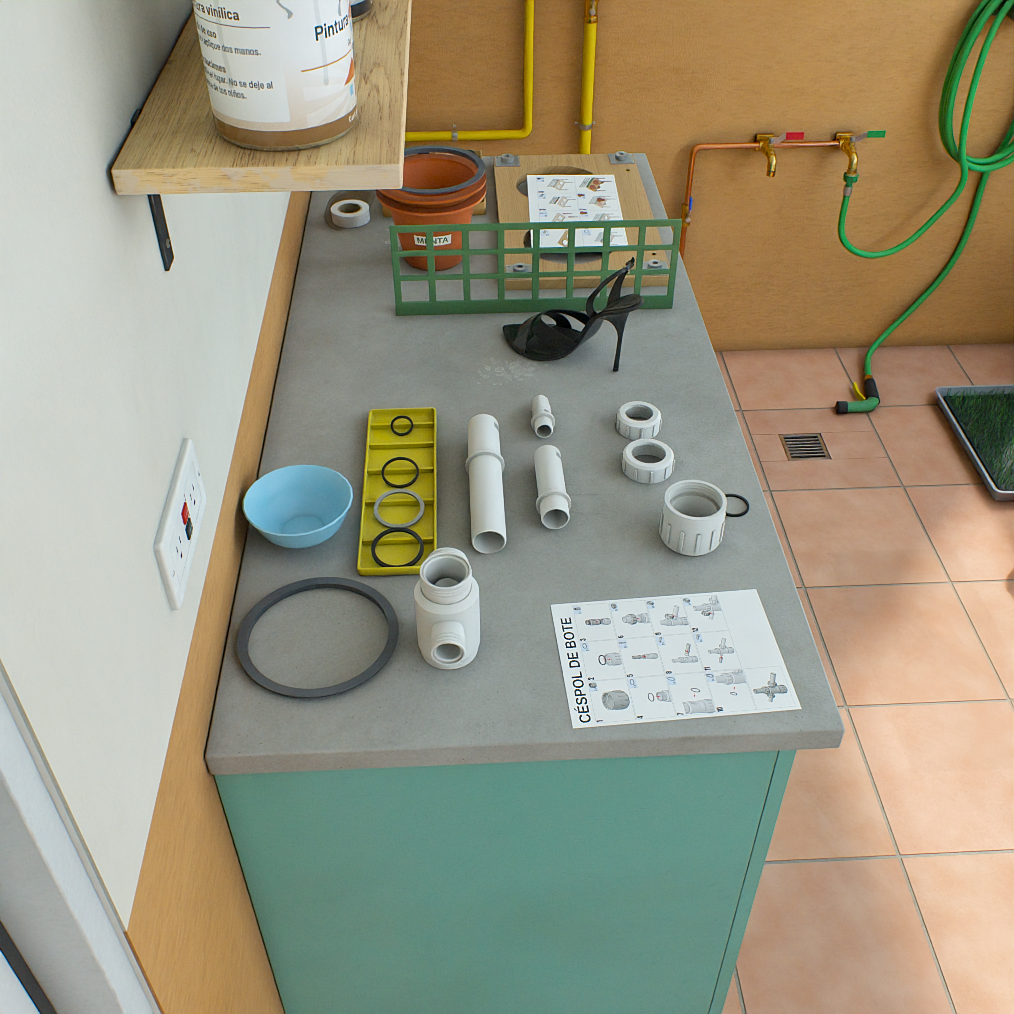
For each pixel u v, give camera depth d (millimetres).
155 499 879
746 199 2831
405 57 952
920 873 1903
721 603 1148
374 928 1243
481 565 1191
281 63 758
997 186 2844
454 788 1073
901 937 1815
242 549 1211
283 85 768
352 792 1068
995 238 2943
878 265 2979
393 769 1047
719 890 1228
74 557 694
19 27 634
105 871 732
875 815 1990
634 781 1081
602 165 1923
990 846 1943
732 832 1151
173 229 963
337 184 795
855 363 3090
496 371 1471
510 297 1616
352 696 1056
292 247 1652
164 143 813
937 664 2259
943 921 1836
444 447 1347
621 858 1173
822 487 2683
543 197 1827
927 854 1933
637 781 1081
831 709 1044
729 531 1233
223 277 1161
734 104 2665
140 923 803
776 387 3001
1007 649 2289
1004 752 2096
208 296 1089
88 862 712
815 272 2983
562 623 1127
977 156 2786
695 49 2573
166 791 882
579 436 1364
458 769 1053
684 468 1317
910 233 2920
